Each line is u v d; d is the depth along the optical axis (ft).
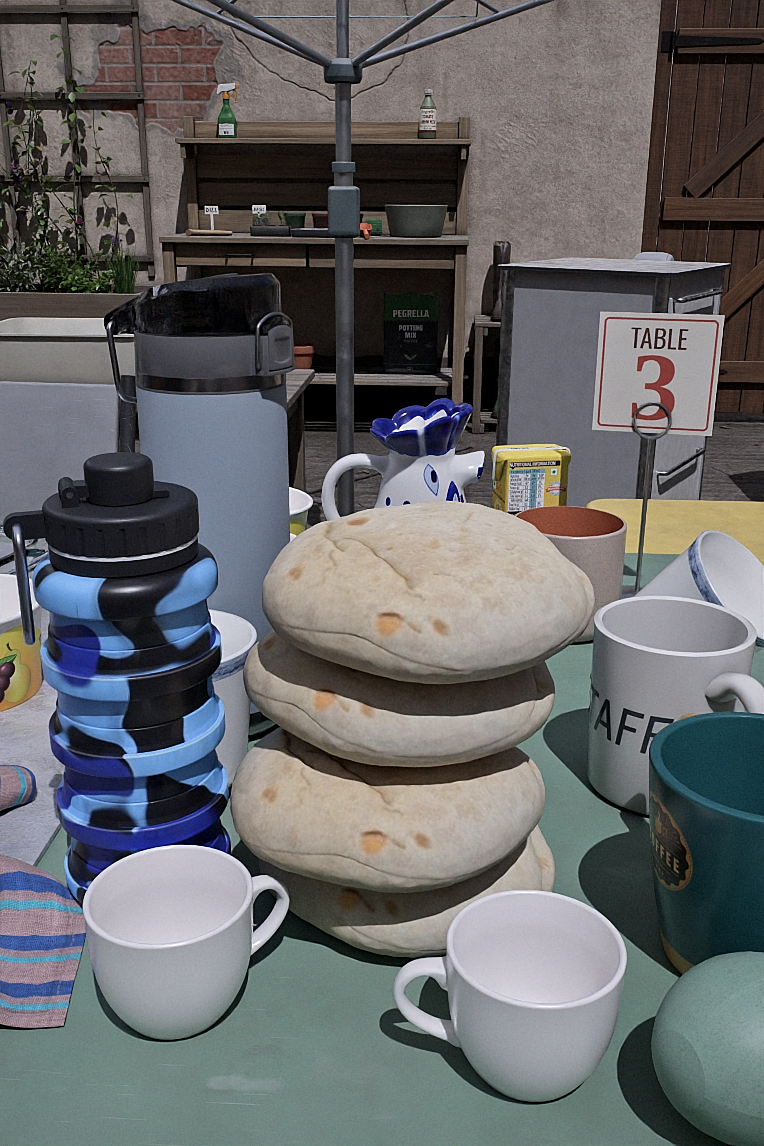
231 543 1.854
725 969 1.144
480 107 15.669
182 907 1.409
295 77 15.688
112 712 1.395
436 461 2.375
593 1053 1.167
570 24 15.238
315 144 15.487
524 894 1.303
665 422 2.538
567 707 2.152
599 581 2.396
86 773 1.416
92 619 1.336
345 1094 1.221
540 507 2.578
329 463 14.263
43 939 1.462
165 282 14.978
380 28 15.405
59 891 1.528
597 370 2.537
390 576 1.272
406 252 14.688
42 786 1.829
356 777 1.360
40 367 7.401
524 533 1.383
